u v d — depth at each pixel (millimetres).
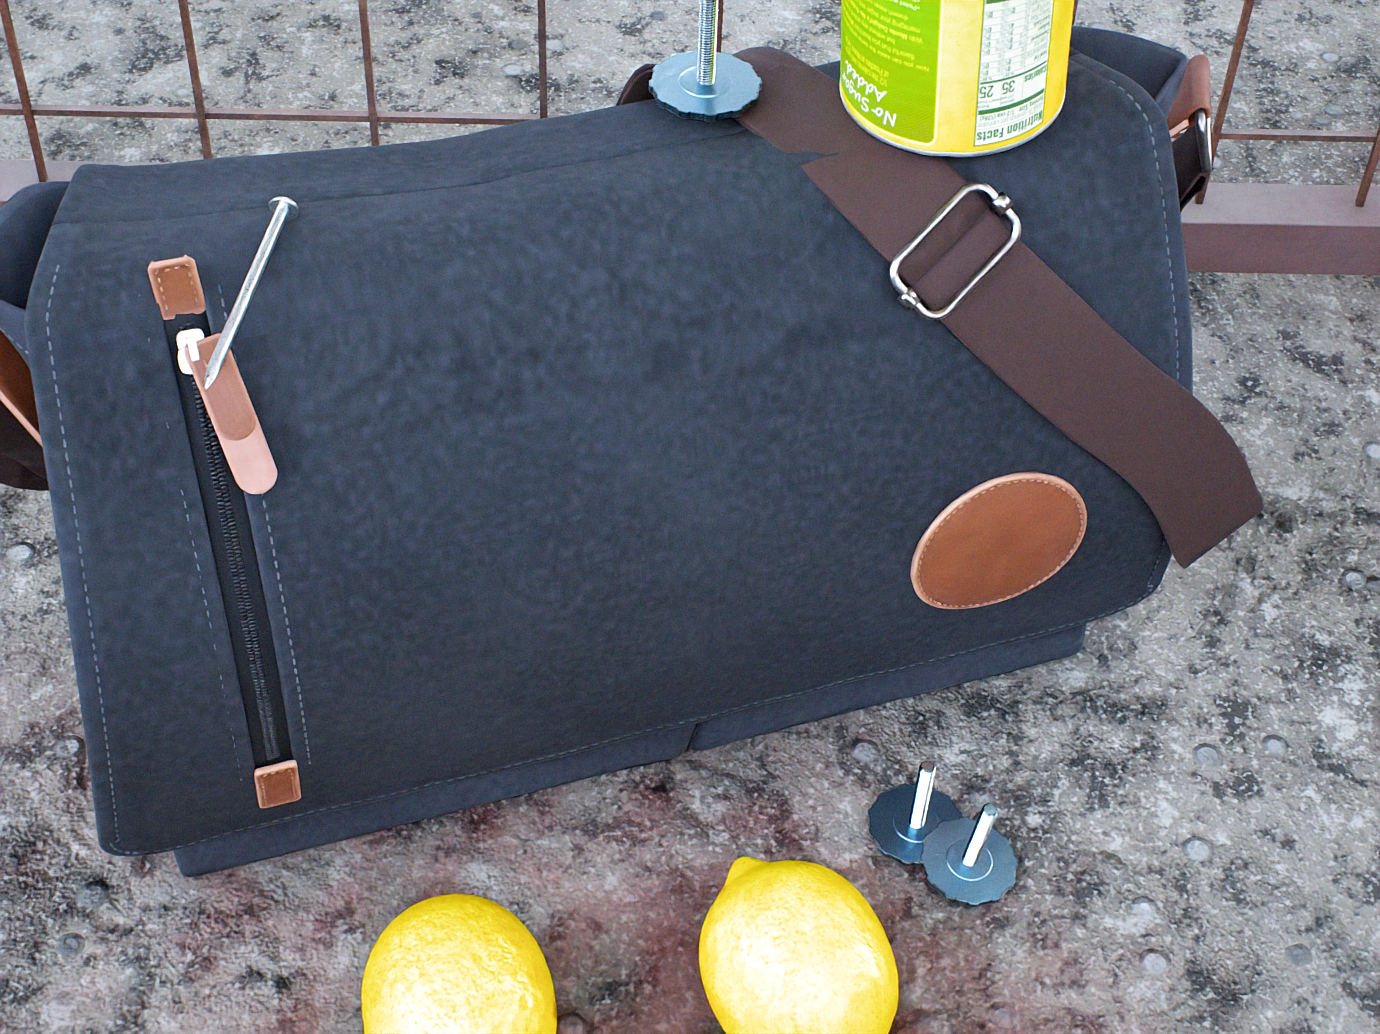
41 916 805
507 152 729
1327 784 868
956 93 696
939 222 718
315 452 682
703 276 708
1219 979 805
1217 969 808
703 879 826
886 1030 747
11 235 686
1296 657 913
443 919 737
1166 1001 798
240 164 713
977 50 684
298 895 815
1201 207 1004
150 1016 778
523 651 748
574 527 722
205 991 786
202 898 812
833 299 722
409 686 741
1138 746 877
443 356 688
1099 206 741
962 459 761
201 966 793
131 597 682
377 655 725
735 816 847
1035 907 823
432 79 1166
